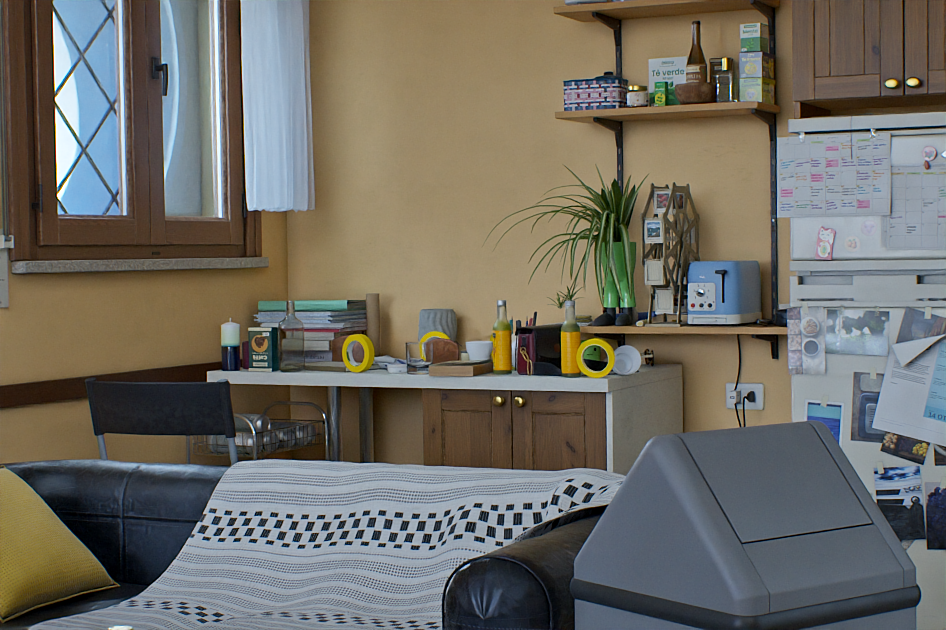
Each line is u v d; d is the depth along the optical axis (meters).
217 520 3.559
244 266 5.624
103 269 4.966
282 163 5.457
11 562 3.368
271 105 5.483
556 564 2.612
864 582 2.384
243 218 5.708
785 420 5.212
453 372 4.962
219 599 3.356
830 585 2.344
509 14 5.554
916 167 4.404
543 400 4.882
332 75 5.848
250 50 5.720
